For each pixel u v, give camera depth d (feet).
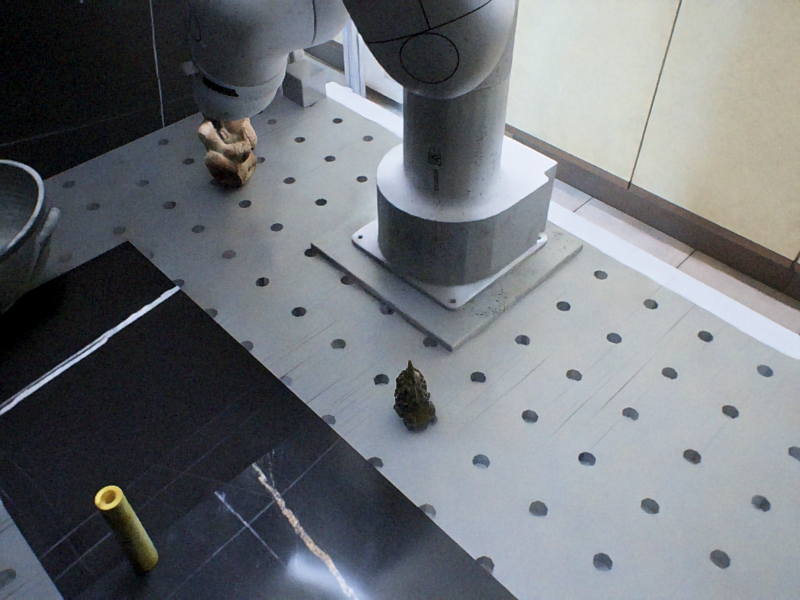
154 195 2.338
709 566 1.465
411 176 1.863
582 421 1.714
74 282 2.051
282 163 2.461
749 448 1.660
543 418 1.721
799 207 4.726
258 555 1.482
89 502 1.568
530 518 1.540
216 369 1.827
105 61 2.336
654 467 1.626
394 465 1.632
